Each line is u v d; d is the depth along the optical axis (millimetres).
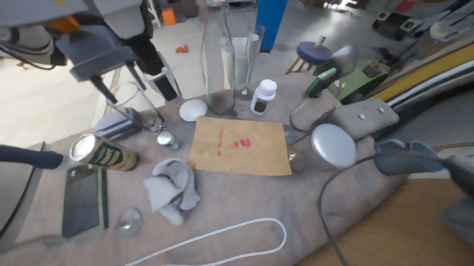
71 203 230
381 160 267
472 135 376
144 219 234
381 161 266
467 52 416
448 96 1539
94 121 1428
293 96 400
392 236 153
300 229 225
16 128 1392
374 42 2730
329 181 249
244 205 249
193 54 2121
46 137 1316
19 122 1446
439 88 331
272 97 294
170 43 2360
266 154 301
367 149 305
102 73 200
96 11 146
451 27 1227
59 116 1483
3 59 2497
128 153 264
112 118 289
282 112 366
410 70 787
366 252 153
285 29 2731
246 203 251
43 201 239
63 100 1641
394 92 651
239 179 274
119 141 321
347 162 163
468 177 101
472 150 250
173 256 205
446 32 1164
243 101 387
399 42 2916
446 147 301
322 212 218
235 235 223
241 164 290
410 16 2490
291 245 212
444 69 457
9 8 81
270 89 272
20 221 232
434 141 447
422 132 629
